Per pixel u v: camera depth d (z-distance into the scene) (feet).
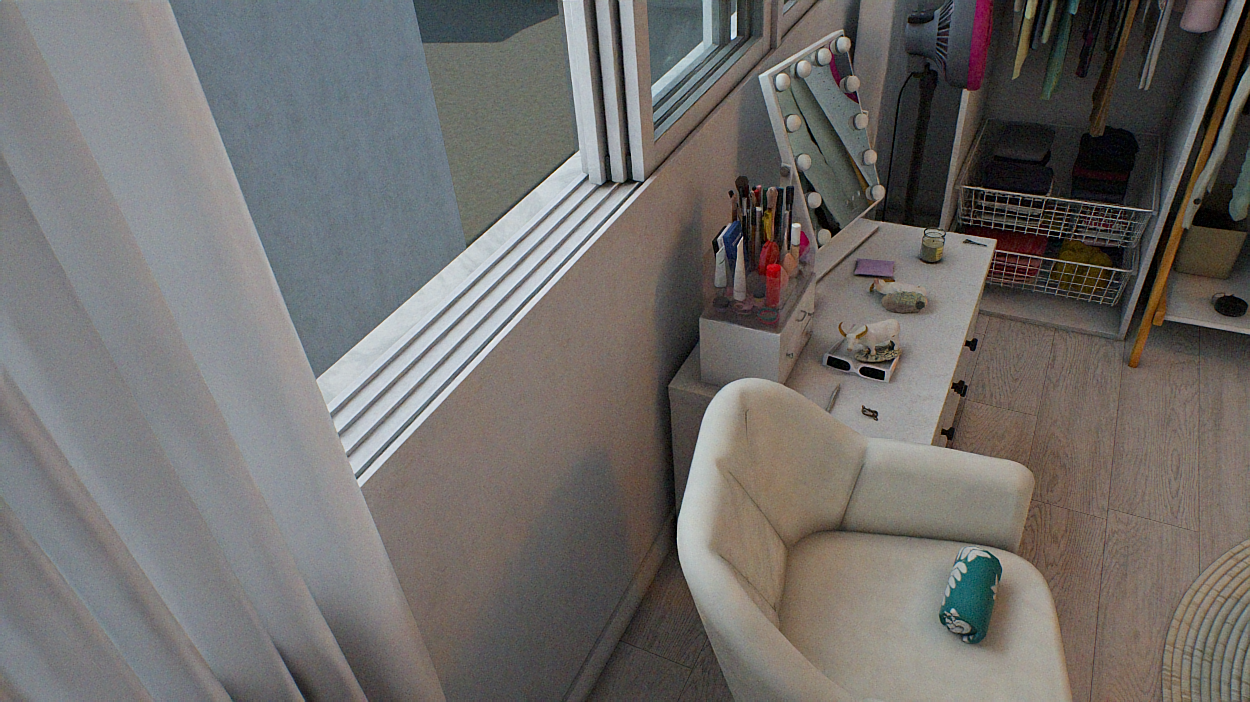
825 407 5.887
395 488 3.724
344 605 3.224
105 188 1.910
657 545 6.961
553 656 5.669
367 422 3.862
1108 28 8.412
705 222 6.413
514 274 4.727
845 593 5.026
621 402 5.743
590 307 5.015
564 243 4.945
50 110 1.782
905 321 6.564
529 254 4.879
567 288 4.680
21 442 1.915
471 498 4.303
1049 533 7.158
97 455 2.256
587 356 5.124
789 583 5.145
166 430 2.381
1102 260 8.971
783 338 5.730
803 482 5.205
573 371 5.002
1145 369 8.621
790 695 3.812
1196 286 8.677
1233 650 6.244
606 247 4.995
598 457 5.604
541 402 4.736
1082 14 9.087
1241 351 8.730
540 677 5.556
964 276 6.965
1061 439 7.965
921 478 5.105
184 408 2.297
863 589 5.033
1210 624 6.412
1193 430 7.944
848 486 5.248
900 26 9.278
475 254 5.067
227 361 2.485
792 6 7.265
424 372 4.072
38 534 2.191
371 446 3.738
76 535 2.182
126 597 2.344
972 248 7.271
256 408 2.594
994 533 5.183
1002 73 9.734
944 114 10.454
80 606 2.134
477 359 4.085
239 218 2.223
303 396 2.571
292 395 2.516
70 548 2.218
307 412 2.596
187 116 2.007
